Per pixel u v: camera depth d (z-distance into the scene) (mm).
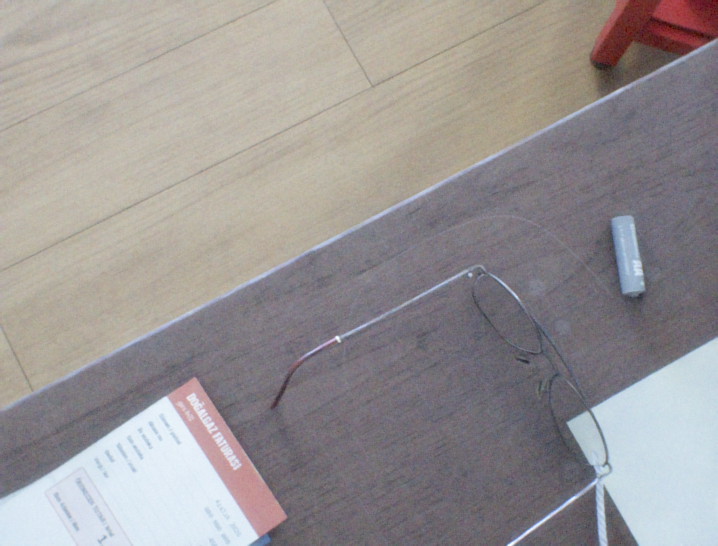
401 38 1432
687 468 569
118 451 549
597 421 527
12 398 1304
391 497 559
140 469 548
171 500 545
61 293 1335
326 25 1430
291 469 559
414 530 556
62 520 542
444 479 562
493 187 598
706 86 618
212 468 550
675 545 560
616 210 599
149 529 542
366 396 569
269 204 1373
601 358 580
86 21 1413
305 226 1370
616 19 1291
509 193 597
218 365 568
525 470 565
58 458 554
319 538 552
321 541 552
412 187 1389
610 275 590
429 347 577
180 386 565
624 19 1283
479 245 590
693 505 565
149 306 1337
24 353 1316
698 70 619
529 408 572
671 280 592
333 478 559
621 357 581
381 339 576
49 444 555
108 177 1369
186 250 1355
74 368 1316
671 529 562
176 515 544
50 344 1321
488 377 575
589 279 589
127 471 547
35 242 1347
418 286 583
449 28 1439
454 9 1445
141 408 561
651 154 607
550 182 600
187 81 1403
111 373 564
